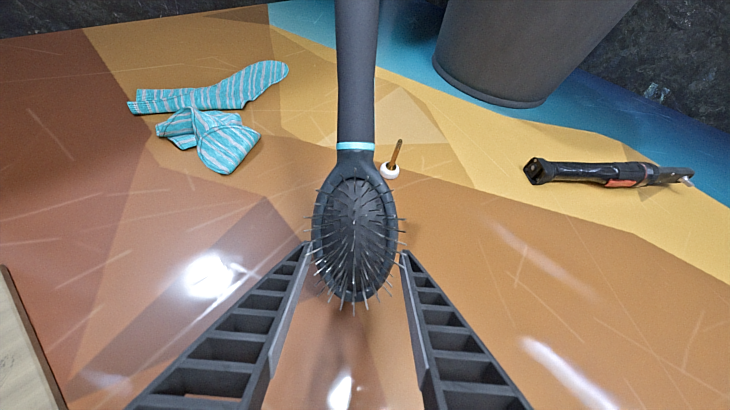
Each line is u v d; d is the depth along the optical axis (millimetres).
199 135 278
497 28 381
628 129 488
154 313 189
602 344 227
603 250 294
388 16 661
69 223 218
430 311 122
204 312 194
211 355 103
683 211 361
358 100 147
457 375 104
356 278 164
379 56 510
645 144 463
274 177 283
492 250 270
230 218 245
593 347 224
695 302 270
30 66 331
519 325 226
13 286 183
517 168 361
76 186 240
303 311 205
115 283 196
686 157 457
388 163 306
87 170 252
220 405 78
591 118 492
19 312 171
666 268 293
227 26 485
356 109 147
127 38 406
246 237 236
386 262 166
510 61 401
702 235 337
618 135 467
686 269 296
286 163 299
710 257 314
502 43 389
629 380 213
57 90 312
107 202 235
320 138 334
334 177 158
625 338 234
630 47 576
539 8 343
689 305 267
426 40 602
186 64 388
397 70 486
